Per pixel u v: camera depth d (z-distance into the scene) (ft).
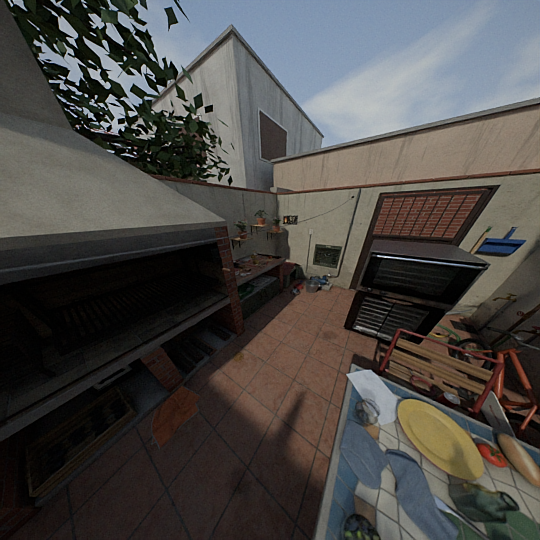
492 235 5.248
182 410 3.590
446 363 2.816
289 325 6.328
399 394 2.254
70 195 1.995
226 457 2.957
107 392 3.700
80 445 3.027
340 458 1.685
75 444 3.004
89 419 3.409
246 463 2.882
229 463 2.886
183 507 2.464
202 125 6.997
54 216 1.846
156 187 2.809
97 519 2.380
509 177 4.579
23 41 1.783
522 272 5.055
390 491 1.482
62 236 1.859
